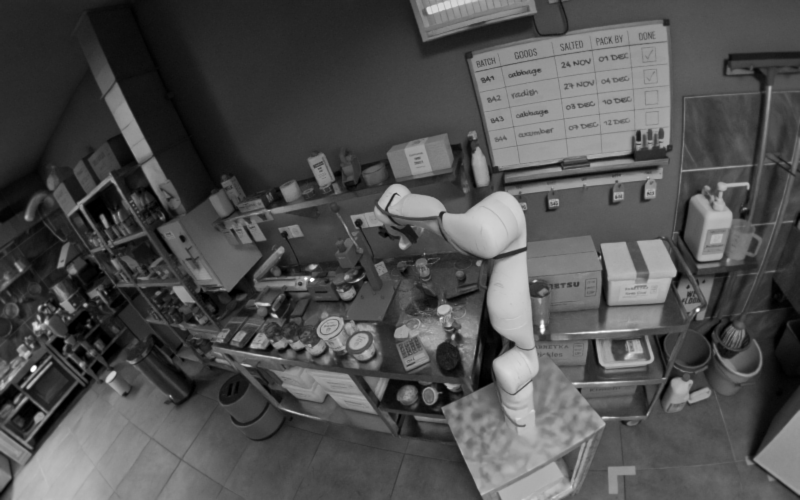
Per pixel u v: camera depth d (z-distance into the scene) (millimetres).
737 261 936
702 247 984
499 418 925
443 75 1155
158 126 1501
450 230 569
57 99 1686
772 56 621
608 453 1289
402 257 1729
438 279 1549
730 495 842
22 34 813
